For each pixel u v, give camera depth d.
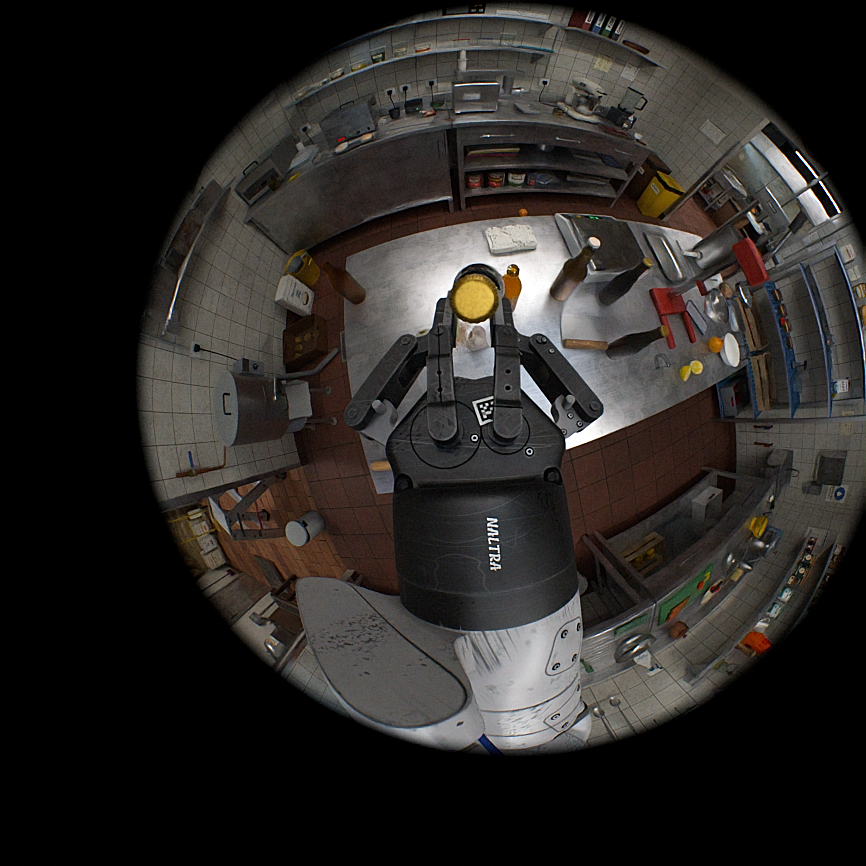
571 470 1.498
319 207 0.924
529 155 1.241
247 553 0.791
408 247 0.600
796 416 0.875
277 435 0.743
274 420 0.701
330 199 0.920
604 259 0.582
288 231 0.921
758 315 1.164
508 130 0.864
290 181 0.544
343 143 0.576
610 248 0.591
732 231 0.532
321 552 1.120
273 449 0.891
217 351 0.490
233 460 0.510
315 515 1.135
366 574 1.170
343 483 1.263
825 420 0.426
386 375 0.100
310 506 1.179
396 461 0.081
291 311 1.284
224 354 0.553
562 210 1.744
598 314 0.655
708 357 0.717
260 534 0.666
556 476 0.089
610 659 0.500
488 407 0.100
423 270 0.598
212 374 0.446
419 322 0.582
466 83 0.486
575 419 0.110
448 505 0.055
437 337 0.116
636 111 0.842
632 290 0.687
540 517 0.060
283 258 1.088
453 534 0.051
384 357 0.105
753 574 0.524
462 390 0.103
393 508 0.065
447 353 0.111
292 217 0.834
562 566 0.055
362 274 0.571
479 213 1.626
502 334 0.123
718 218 2.145
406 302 0.582
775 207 0.230
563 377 0.114
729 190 1.554
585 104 0.715
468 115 0.740
